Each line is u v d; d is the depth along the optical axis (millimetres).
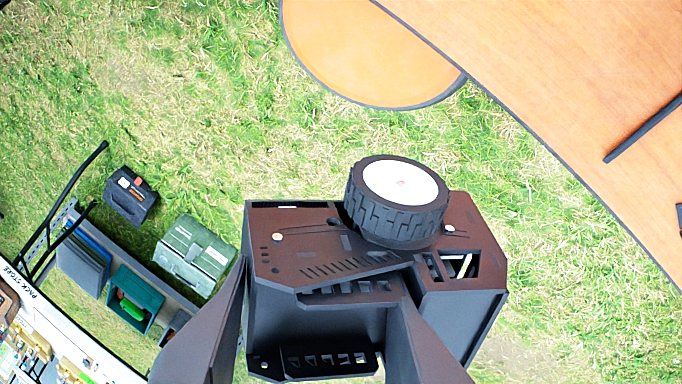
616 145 437
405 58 760
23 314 1807
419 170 253
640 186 458
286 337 254
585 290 1651
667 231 482
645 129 402
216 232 2163
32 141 2178
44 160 2271
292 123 1565
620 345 1783
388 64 779
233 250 2187
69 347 1752
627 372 1881
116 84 1668
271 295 231
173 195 2075
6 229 3242
